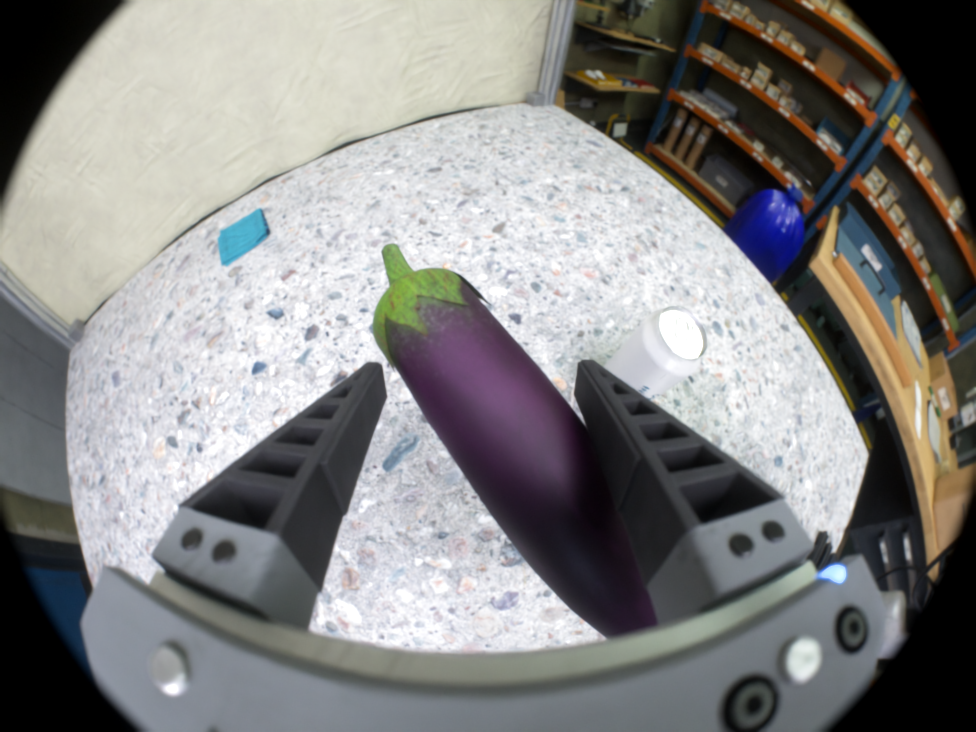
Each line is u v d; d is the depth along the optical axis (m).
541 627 0.284
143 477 0.294
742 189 1.664
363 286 0.450
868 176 0.725
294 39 0.335
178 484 0.304
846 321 0.441
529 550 0.079
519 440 0.077
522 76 0.683
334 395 0.078
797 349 0.472
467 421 0.080
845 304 0.408
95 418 0.309
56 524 0.359
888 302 0.425
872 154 0.606
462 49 0.547
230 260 0.459
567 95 1.671
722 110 1.466
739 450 0.381
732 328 0.472
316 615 0.268
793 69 0.889
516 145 0.637
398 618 0.279
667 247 0.535
